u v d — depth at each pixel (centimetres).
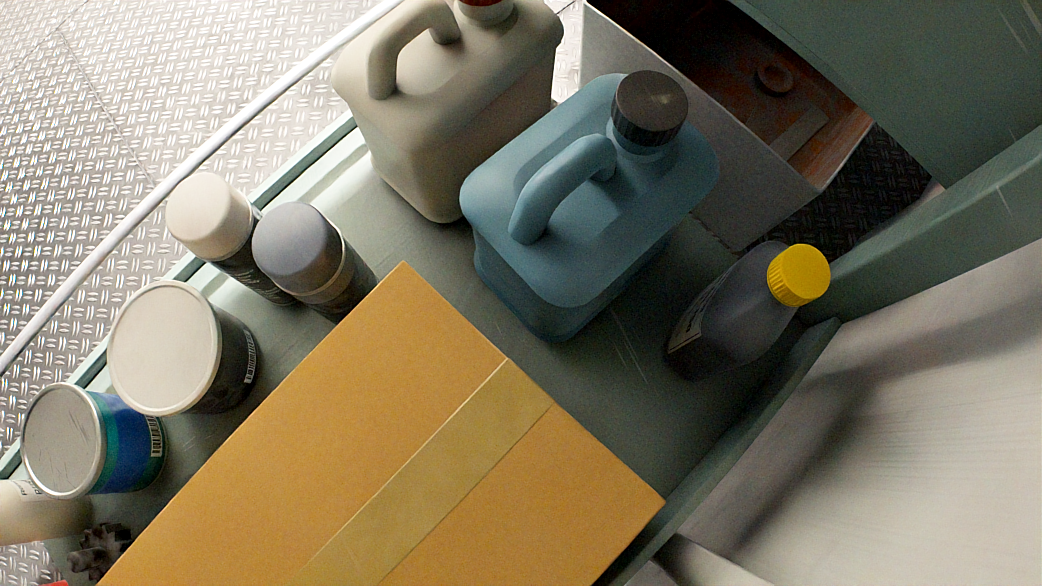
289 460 34.3
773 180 63.9
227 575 31.9
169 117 91.8
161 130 91.0
